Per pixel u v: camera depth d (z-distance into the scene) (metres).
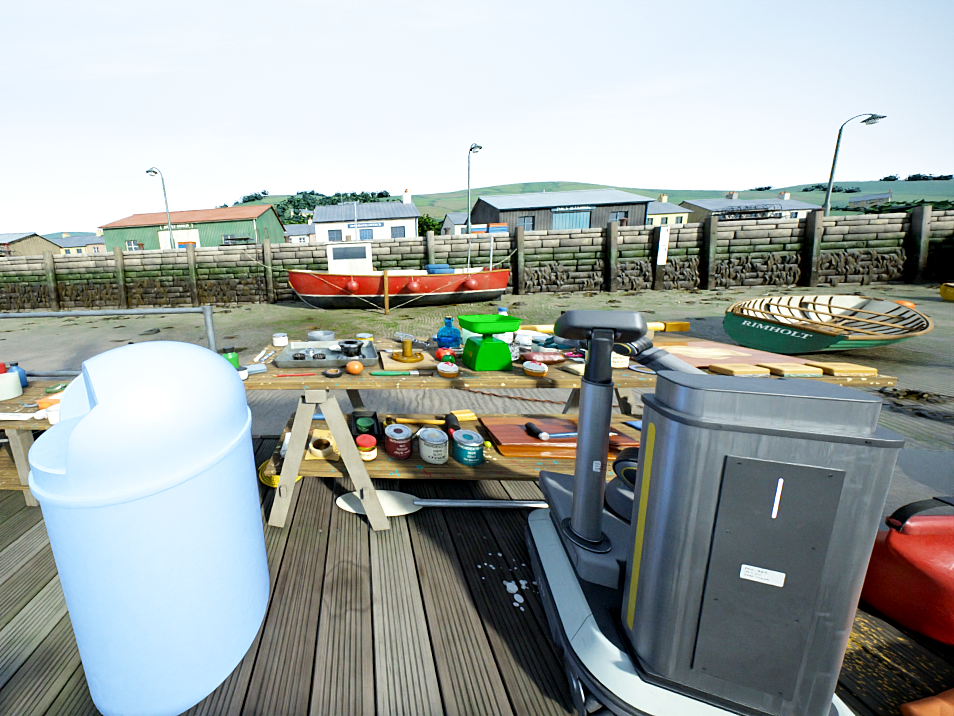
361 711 0.631
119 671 0.597
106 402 0.553
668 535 0.493
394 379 0.951
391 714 0.625
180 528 0.595
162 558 0.582
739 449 0.436
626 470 0.698
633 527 0.564
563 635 0.644
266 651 0.738
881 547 0.745
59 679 0.701
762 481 0.432
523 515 1.112
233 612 0.698
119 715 0.619
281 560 0.981
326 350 1.333
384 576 0.908
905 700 0.616
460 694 0.650
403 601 0.837
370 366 1.092
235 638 0.705
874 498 0.397
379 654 0.723
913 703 0.576
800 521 0.425
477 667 0.693
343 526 1.093
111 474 0.532
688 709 0.514
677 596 0.498
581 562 0.628
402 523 1.096
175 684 0.624
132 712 0.614
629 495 0.699
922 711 0.564
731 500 0.448
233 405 0.704
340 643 0.748
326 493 1.260
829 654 0.441
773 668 0.467
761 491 0.434
